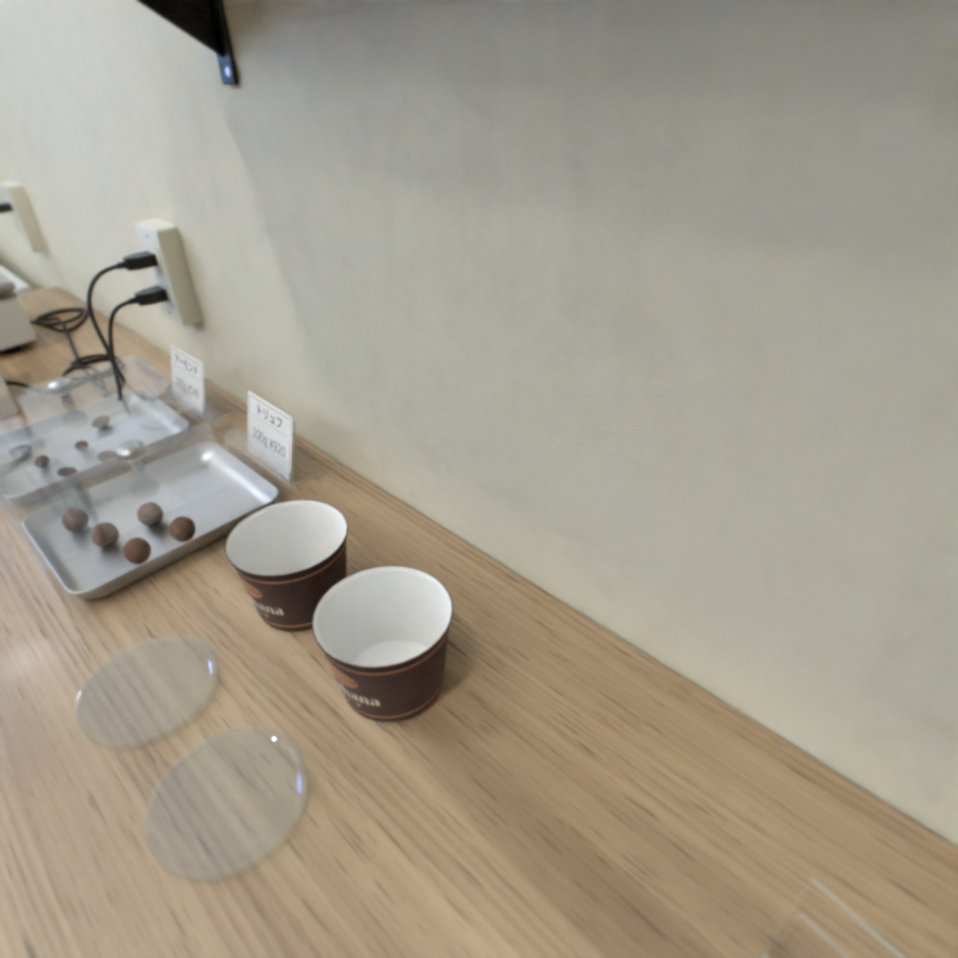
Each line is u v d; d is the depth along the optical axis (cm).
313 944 34.2
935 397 28.7
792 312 31.6
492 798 40.6
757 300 32.6
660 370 38.4
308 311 64.7
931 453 29.8
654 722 44.6
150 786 41.9
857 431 31.8
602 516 47.1
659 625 47.7
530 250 41.6
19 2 85.2
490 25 36.7
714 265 33.4
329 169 52.8
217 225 71.0
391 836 38.8
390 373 58.9
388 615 49.8
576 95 34.8
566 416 45.5
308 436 77.0
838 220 28.5
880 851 37.0
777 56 27.5
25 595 57.0
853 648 36.9
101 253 104.1
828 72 26.4
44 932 34.9
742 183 30.7
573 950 33.6
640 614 48.6
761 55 27.9
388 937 34.4
